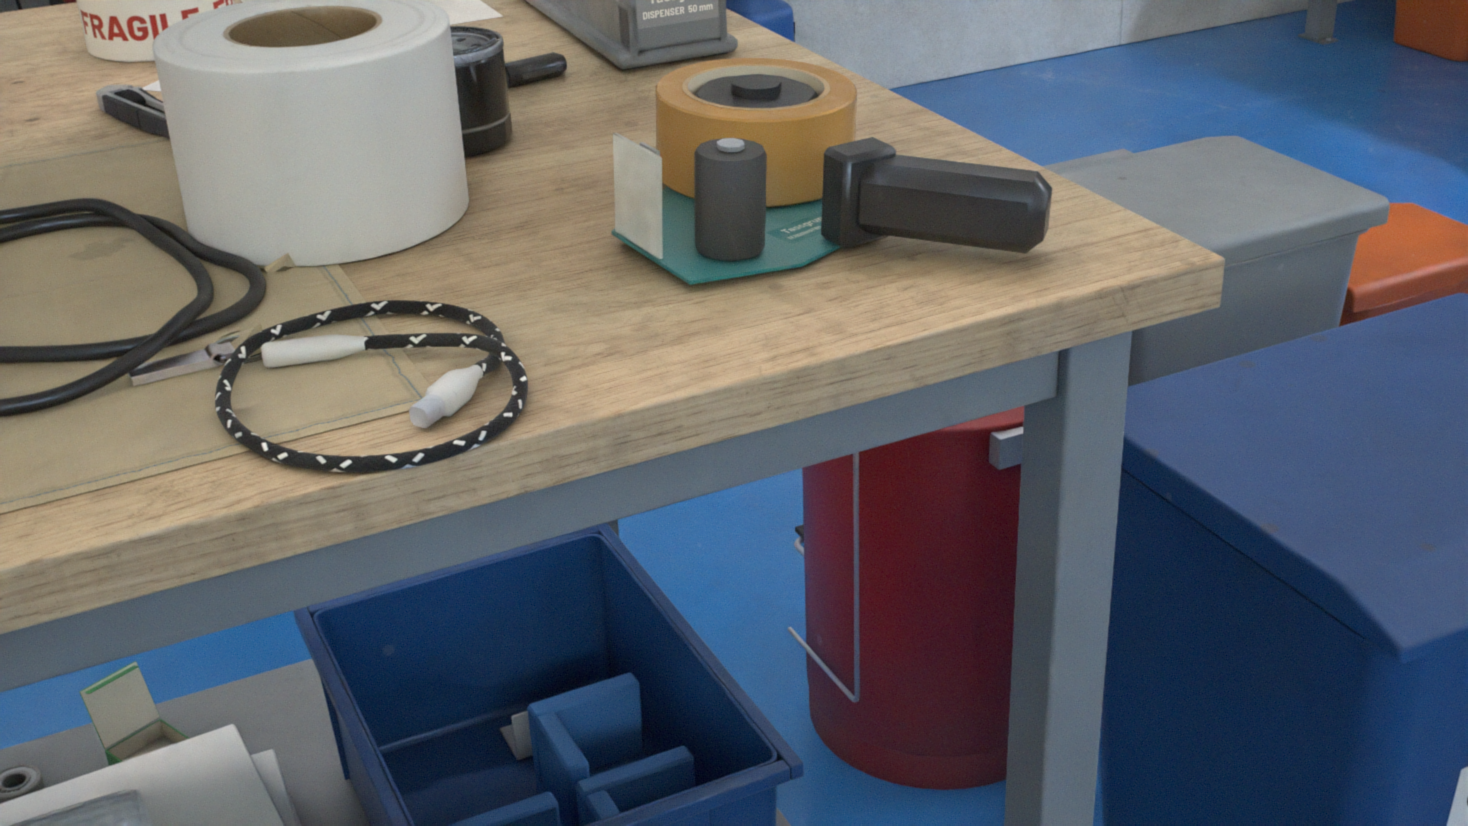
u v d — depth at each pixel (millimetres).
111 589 658
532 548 1577
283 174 858
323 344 775
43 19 1361
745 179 831
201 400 752
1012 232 837
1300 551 1101
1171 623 1275
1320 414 1261
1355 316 2006
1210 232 1774
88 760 1595
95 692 1570
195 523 663
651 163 836
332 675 1414
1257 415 1264
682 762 1403
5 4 3136
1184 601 1251
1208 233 1772
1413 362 1330
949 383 854
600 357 777
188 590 715
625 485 792
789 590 2201
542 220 931
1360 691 1098
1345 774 1136
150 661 2115
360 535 697
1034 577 957
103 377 756
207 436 722
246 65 839
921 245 879
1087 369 881
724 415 754
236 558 677
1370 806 1138
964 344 798
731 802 1294
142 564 660
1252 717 1213
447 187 914
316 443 714
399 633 1544
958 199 838
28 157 1059
